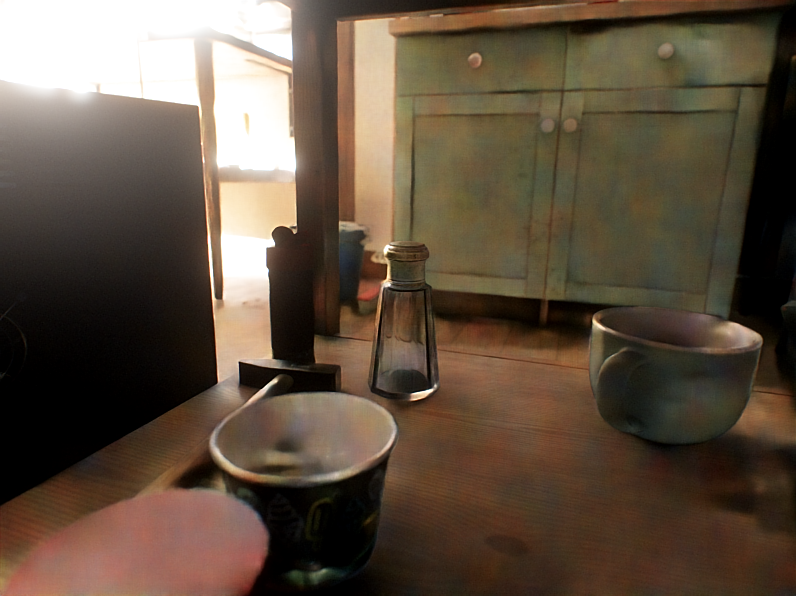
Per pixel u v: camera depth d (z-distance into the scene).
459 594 0.247
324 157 0.590
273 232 0.487
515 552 0.276
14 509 0.302
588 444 0.390
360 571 0.260
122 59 1.905
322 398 0.309
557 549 0.279
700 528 0.298
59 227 0.440
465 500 0.319
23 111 0.407
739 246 1.356
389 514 0.305
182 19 2.353
